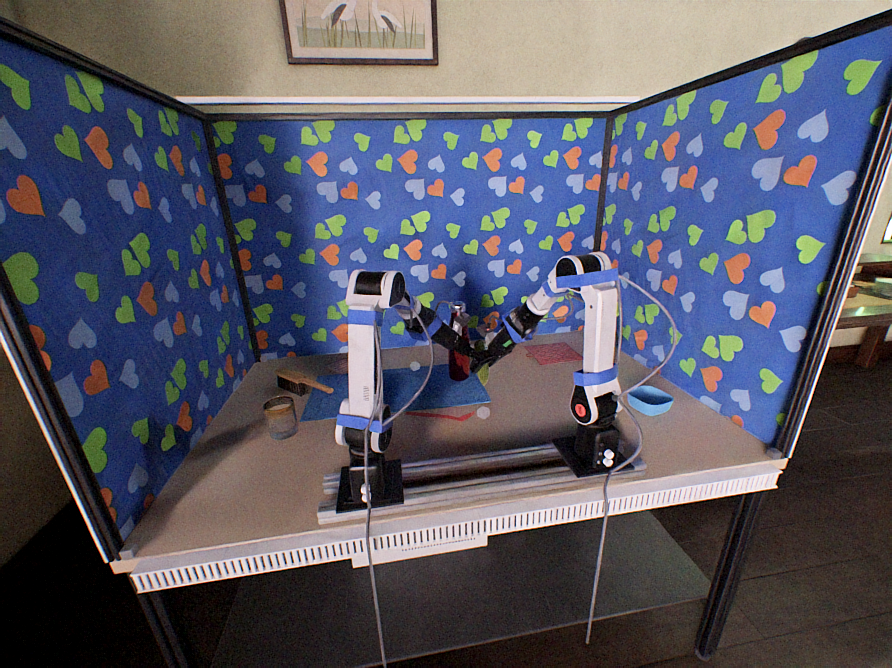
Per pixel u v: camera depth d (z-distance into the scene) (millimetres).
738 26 2002
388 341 1544
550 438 959
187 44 1685
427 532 728
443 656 1153
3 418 1380
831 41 698
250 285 1386
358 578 1152
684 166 1080
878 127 644
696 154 1036
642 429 982
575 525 1307
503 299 1563
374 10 1737
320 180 1307
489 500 774
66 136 658
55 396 571
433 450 930
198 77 1730
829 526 1538
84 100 707
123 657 1180
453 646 972
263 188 1288
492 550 1227
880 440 2030
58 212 628
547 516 760
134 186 830
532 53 1900
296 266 1389
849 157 703
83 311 662
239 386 1284
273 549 686
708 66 2047
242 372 1333
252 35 1709
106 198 742
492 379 1270
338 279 1429
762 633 1182
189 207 1063
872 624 1196
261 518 750
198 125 1162
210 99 1054
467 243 1461
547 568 1162
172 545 698
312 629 1021
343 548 704
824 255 756
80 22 1607
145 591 664
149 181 887
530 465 865
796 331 821
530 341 1577
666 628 1205
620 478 815
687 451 895
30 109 593
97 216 714
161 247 911
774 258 853
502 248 1490
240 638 1006
